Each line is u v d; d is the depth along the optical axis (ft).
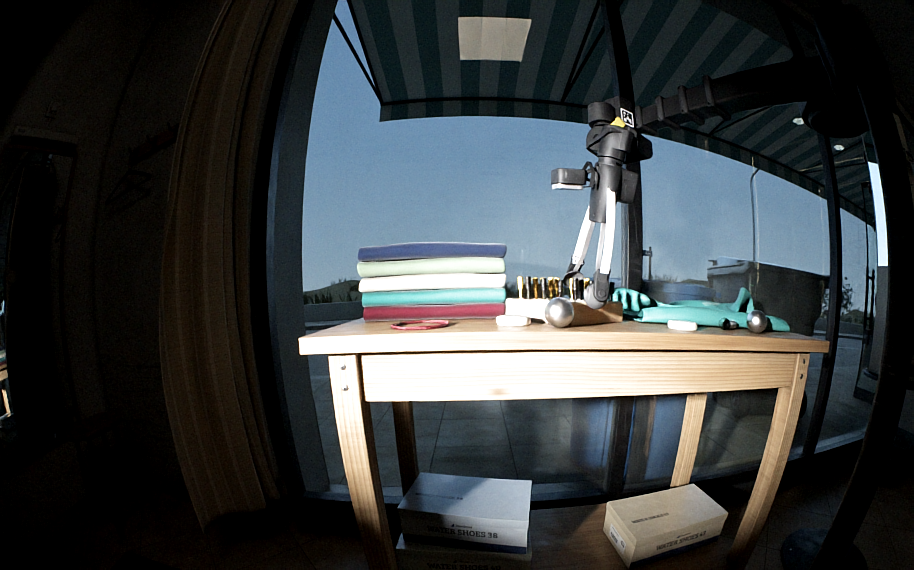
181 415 2.232
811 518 3.129
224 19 1.406
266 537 3.206
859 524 0.684
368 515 1.725
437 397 1.622
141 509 2.920
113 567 1.738
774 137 7.161
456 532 2.243
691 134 8.173
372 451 1.717
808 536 2.749
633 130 1.446
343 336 1.396
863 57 0.289
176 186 1.738
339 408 1.569
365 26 4.528
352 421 1.590
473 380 1.615
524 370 1.622
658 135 8.179
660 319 1.885
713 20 3.686
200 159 1.912
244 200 2.558
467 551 2.252
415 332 1.436
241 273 2.730
